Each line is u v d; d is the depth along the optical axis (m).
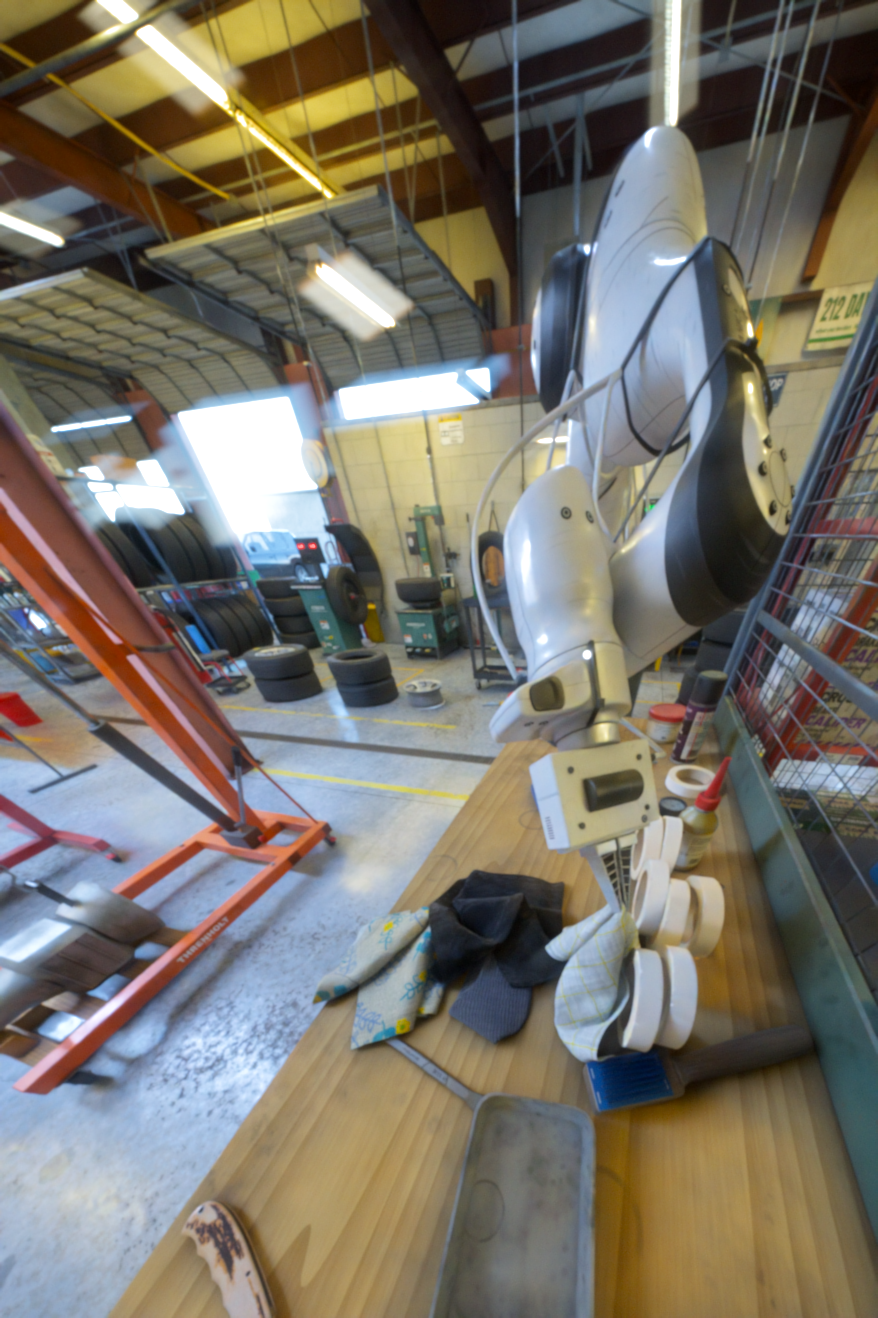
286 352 6.730
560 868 0.578
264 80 3.584
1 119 3.511
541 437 3.584
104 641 1.180
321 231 4.057
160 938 1.473
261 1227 0.282
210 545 4.313
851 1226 0.274
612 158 4.631
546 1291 0.247
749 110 4.022
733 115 4.272
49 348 6.110
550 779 0.269
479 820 0.682
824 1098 0.336
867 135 3.806
